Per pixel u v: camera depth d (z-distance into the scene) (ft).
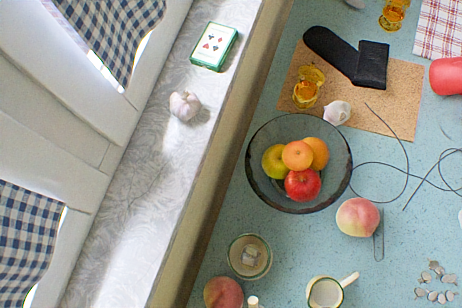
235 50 2.239
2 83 1.186
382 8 3.002
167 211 1.945
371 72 2.746
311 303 2.062
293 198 2.369
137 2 1.630
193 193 2.200
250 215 2.569
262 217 2.550
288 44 3.019
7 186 1.214
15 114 1.286
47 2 5.071
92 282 1.873
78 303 1.844
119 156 2.075
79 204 1.714
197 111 2.131
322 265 2.377
